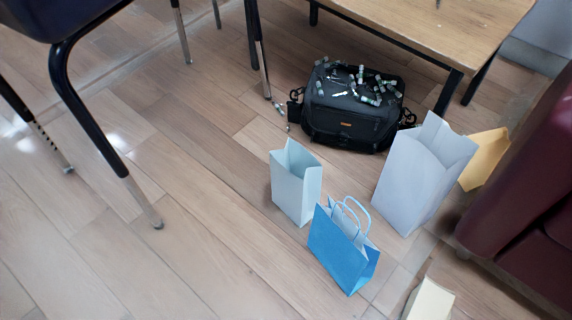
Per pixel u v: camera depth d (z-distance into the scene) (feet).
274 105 4.489
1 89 2.898
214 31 5.274
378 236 3.540
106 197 3.767
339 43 5.141
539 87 4.669
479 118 4.378
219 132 4.247
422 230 3.578
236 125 4.308
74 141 4.164
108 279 3.305
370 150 3.994
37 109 4.430
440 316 2.962
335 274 3.241
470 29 2.928
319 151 4.102
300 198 3.160
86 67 4.842
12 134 4.217
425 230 3.578
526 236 2.613
